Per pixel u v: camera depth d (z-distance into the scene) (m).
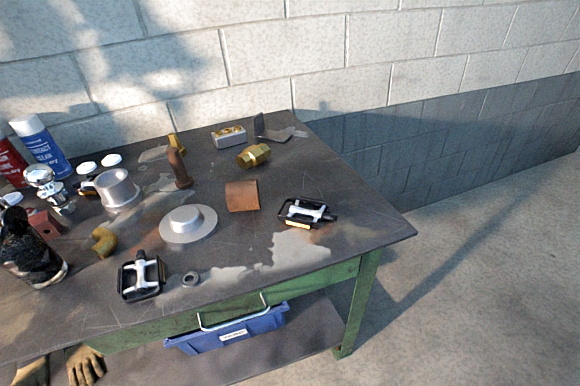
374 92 1.138
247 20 0.817
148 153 0.863
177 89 0.877
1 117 0.742
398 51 1.052
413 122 1.318
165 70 0.829
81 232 0.608
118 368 0.962
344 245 0.545
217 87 0.918
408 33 1.016
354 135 1.246
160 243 0.573
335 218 0.581
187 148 0.869
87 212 0.661
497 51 1.219
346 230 0.574
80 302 0.469
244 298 0.552
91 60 0.740
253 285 0.487
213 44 0.830
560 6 1.175
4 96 0.715
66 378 0.938
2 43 0.648
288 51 0.921
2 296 0.483
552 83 1.506
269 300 0.589
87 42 0.710
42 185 0.585
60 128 0.819
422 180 1.634
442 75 1.197
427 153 1.495
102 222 0.631
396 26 0.983
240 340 1.030
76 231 0.611
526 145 1.831
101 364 0.967
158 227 0.609
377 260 0.658
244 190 0.593
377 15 0.934
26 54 0.677
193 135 0.933
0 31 0.634
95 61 0.745
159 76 0.834
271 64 0.930
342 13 0.897
